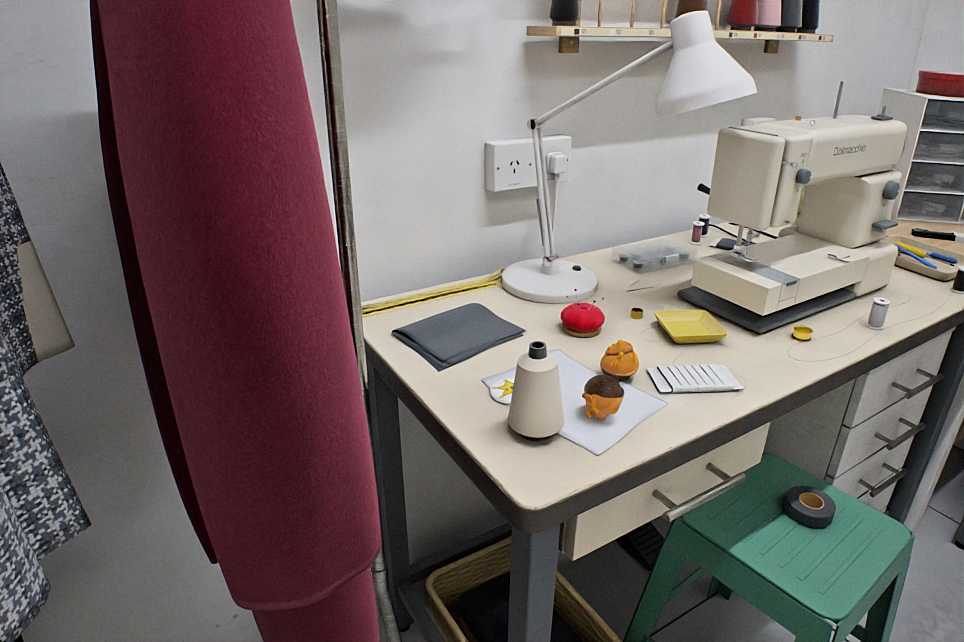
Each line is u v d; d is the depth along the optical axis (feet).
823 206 3.482
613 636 3.649
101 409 3.022
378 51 3.089
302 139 1.037
